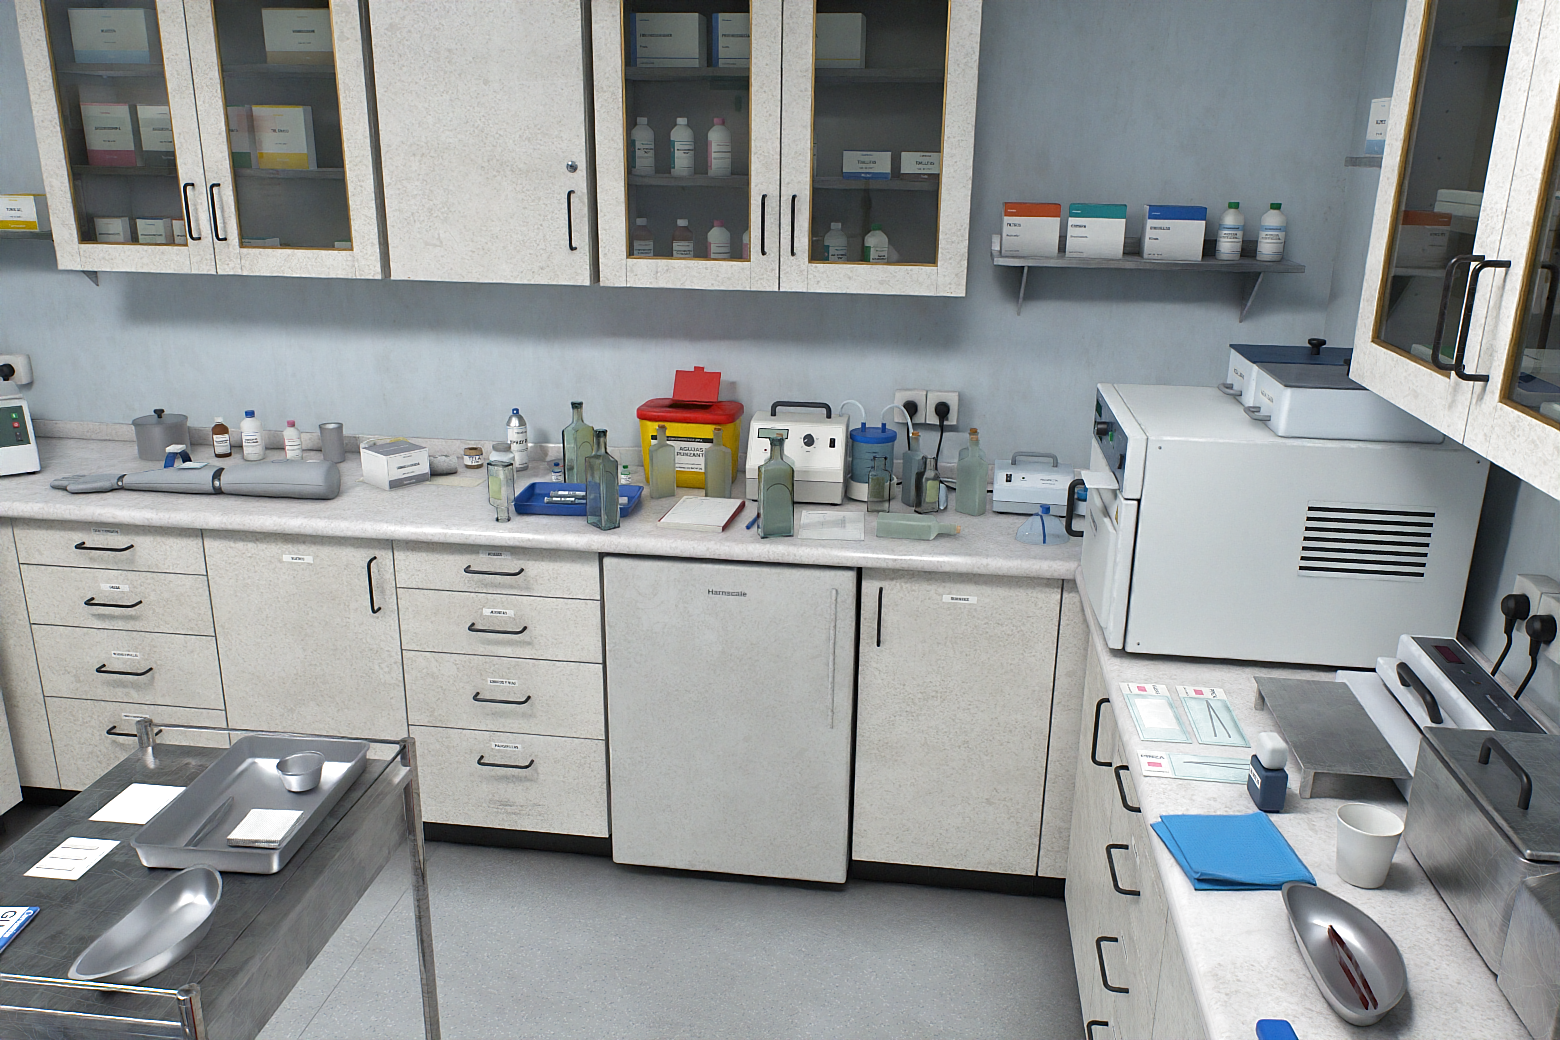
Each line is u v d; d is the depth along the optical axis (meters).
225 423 3.405
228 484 2.915
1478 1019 1.228
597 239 2.866
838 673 2.720
